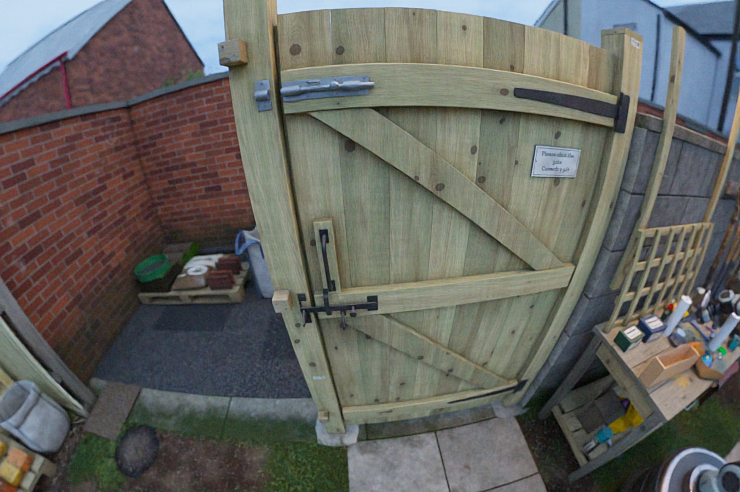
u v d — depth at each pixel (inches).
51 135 44.68
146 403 52.45
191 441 46.21
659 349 27.91
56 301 47.74
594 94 21.00
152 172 93.73
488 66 20.77
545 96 21.17
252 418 53.61
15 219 35.11
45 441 28.97
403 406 46.32
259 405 56.87
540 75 21.14
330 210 26.84
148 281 83.22
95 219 66.60
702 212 28.82
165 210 102.99
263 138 21.63
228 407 55.65
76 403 41.17
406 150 23.63
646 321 30.45
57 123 46.11
